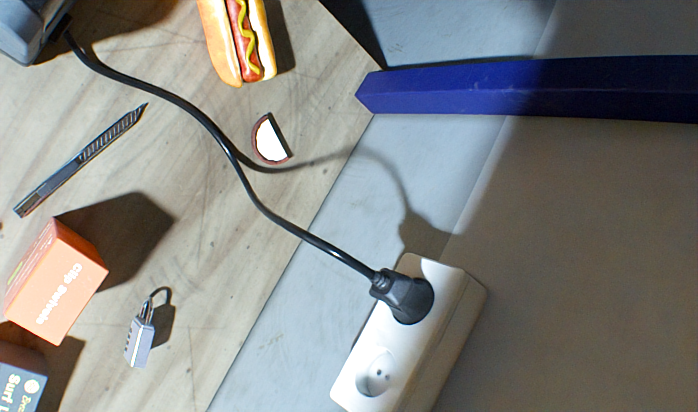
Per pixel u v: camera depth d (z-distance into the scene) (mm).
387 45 683
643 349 260
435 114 521
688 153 303
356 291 454
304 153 537
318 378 423
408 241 445
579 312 302
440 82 471
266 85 492
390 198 495
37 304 295
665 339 254
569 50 437
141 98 408
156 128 422
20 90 336
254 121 490
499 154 428
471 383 326
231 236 492
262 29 428
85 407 404
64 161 370
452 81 459
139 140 413
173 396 468
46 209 365
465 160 453
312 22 516
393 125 562
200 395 490
